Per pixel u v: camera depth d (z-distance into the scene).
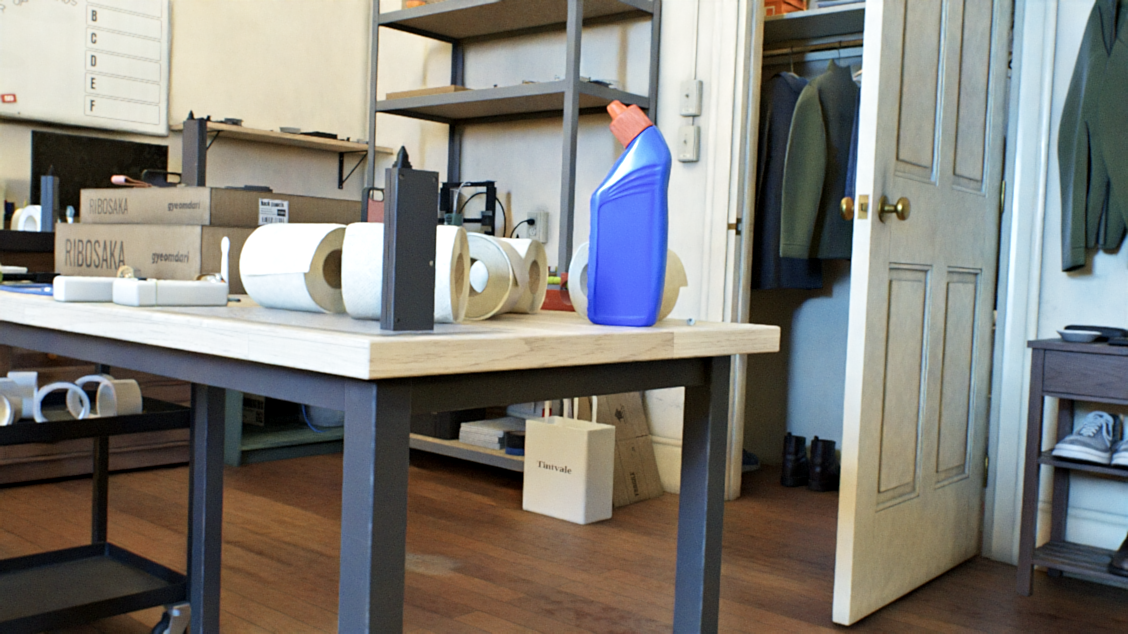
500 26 4.245
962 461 2.955
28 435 1.856
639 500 3.635
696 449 1.234
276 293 1.092
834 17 3.920
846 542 2.406
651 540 3.126
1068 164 2.886
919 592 2.717
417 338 0.830
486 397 0.959
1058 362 2.660
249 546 2.886
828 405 4.263
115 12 4.044
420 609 2.425
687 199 3.776
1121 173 2.728
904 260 2.525
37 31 3.835
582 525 3.273
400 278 0.865
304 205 1.653
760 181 3.784
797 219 3.697
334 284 1.111
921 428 2.688
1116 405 2.859
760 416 4.470
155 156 4.049
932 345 2.703
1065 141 2.904
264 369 0.971
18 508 3.195
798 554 3.038
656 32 3.816
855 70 4.172
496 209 4.410
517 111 4.229
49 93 3.880
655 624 2.389
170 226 1.535
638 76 3.915
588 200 4.080
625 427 3.685
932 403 2.729
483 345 0.882
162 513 3.207
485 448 3.872
